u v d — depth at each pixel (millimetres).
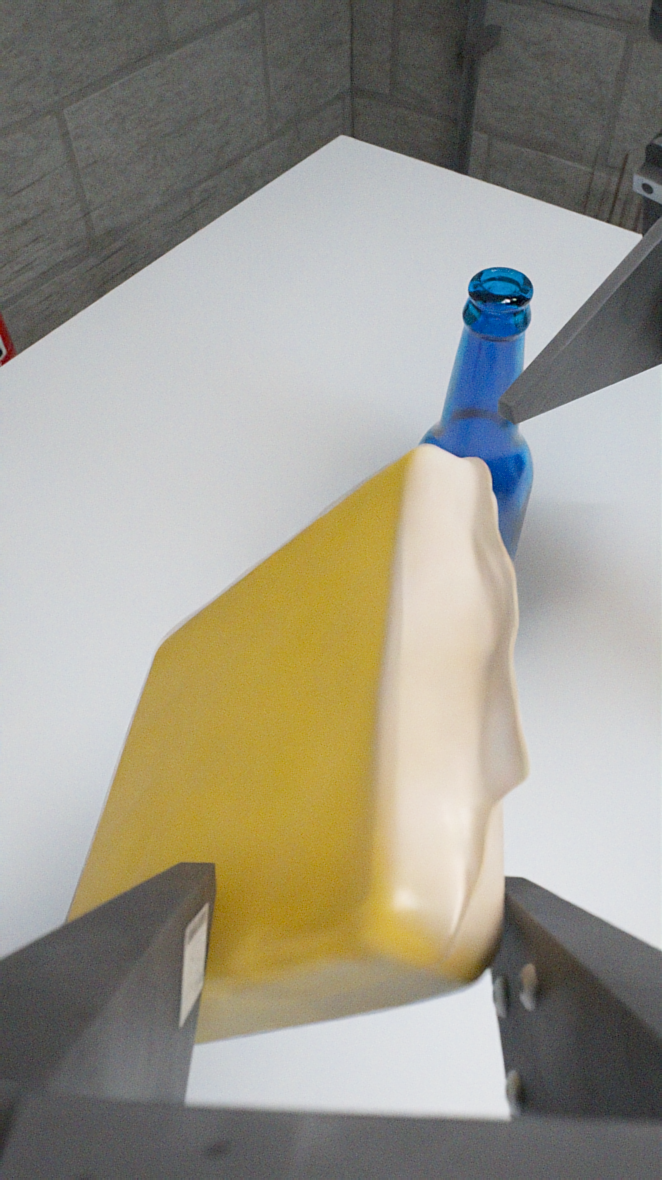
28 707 493
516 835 440
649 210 261
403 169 848
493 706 140
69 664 510
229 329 700
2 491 597
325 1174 52
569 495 580
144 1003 95
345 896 127
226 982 144
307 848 141
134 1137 53
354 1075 377
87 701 495
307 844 142
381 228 785
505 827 443
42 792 462
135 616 530
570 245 760
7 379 670
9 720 489
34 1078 61
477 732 141
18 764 472
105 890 197
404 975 128
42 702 495
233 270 751
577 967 98
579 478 589
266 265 754
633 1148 53
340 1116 55
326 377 660
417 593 160
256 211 808
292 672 179
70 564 556
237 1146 53
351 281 736
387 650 153
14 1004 76
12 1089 60
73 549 564
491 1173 52
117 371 672
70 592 543
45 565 556
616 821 443
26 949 94
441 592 161
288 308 715
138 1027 92
